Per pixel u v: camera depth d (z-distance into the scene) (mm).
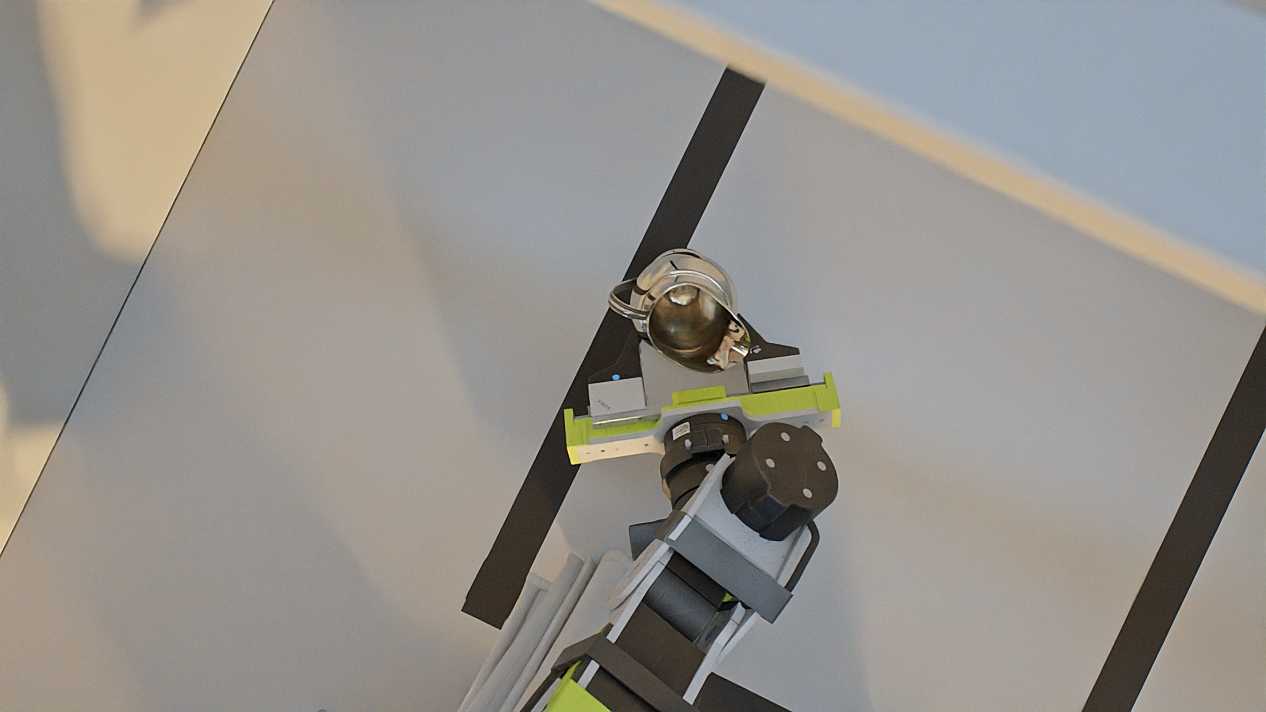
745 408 896
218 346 1041
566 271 1044
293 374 1040
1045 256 1046
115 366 1040
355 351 1041
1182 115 185
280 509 1037
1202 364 1043
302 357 1041
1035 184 187
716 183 1046
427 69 1049
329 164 1046
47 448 1027
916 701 1033
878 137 1048
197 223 1044
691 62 1050
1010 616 1035
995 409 1041
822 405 888
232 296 1042
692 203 1046
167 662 1032
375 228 1045
